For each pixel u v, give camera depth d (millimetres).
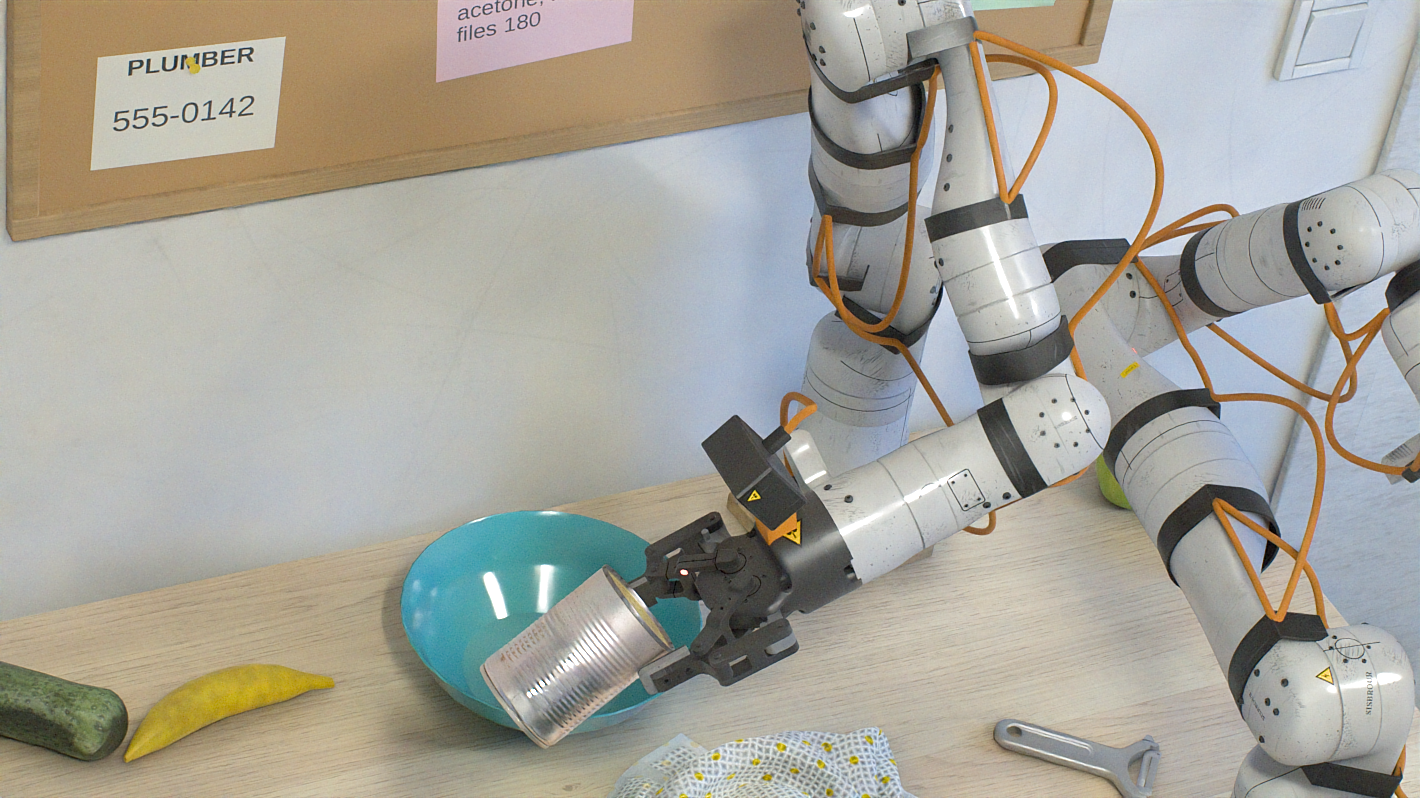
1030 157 2460
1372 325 2609
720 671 2416
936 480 2451
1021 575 3070
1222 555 2598
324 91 2685
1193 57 3080
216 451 2893
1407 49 3190
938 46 2461
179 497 2908
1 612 2907
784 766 2800
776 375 3115
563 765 2830
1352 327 3389
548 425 3035
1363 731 2522
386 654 2900
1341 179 3266
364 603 2942
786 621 2419
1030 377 2481
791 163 2958
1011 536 3107
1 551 2864
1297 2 3084
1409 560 3891
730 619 2449
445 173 2805
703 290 3010
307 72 2667
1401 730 2535
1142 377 2715
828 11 2454
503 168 2827
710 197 2944
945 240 2475
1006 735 2904
